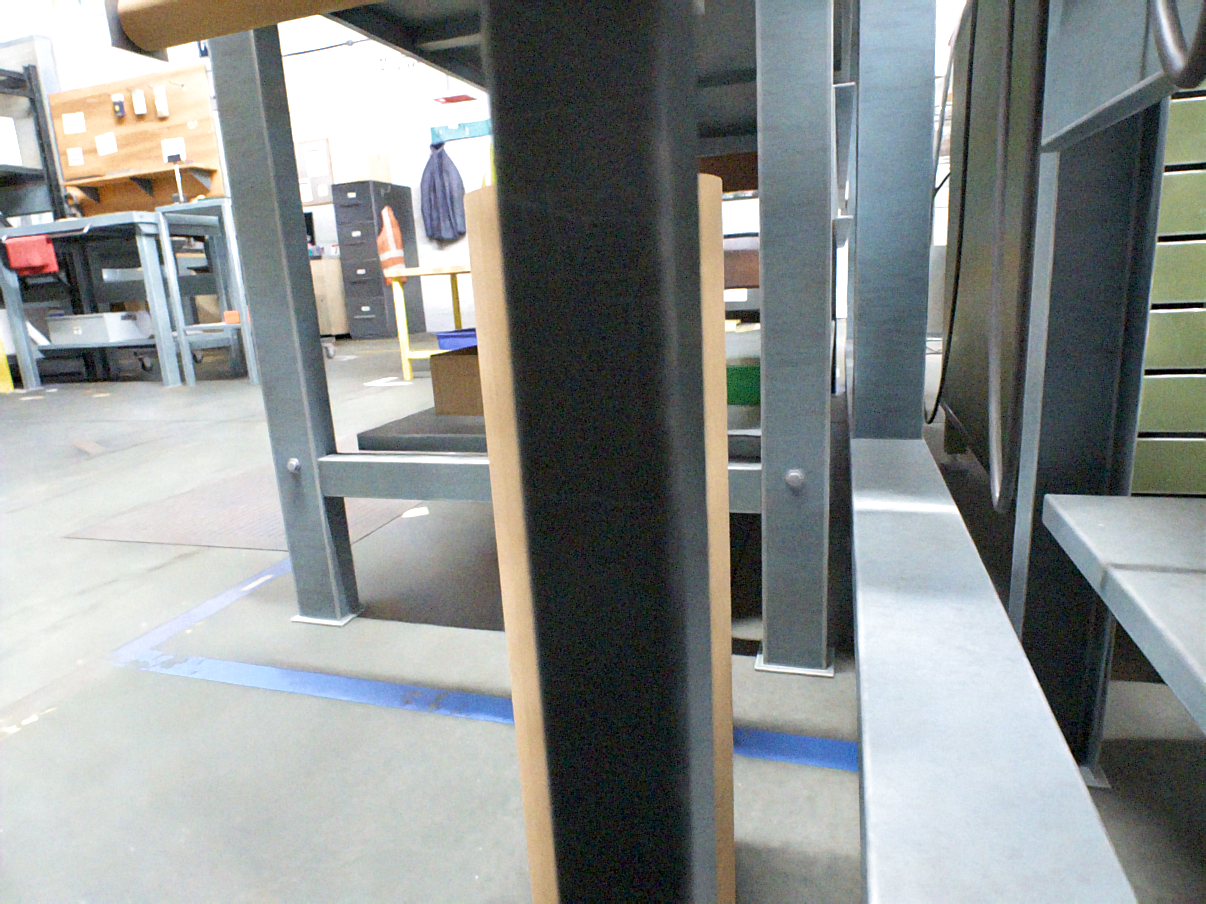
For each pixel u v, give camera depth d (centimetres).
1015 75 85.4
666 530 12.6
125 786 64.7
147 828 59.3
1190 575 38.9
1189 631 33.2
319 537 92.2
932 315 160.0
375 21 120.8
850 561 104.6
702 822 15.1
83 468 196.7
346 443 205.0
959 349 124.6
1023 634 60.8
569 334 12.3
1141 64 34.2
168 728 73.4
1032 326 54.7
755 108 210.6
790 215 66.7
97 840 58.2
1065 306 54.3
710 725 15.9
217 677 82.8
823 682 74.7
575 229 11.8
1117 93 37.2
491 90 11.7
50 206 438.0
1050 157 50.2
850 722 67.9
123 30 62.2
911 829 32.0
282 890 52.3
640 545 12.8
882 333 99.1
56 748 70.9
